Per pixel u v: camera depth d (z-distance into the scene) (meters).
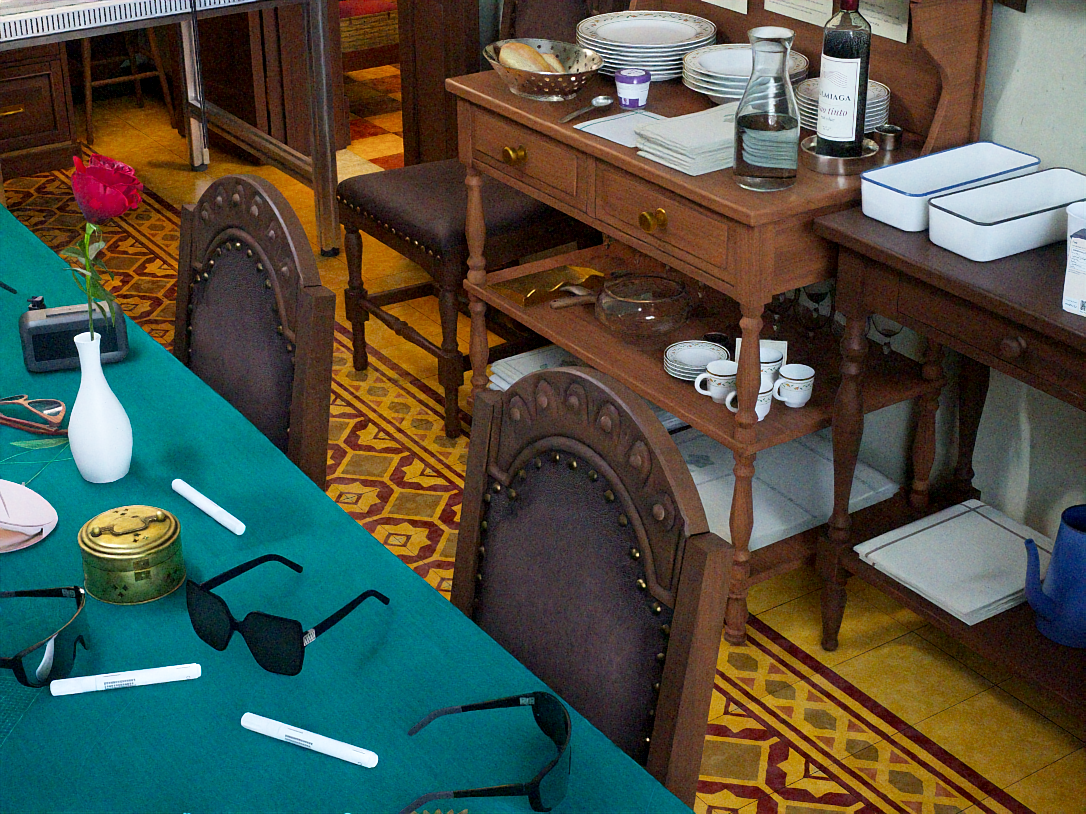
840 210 2.758
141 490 1.971
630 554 1.637
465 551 1.882
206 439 2.079
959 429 2.983
